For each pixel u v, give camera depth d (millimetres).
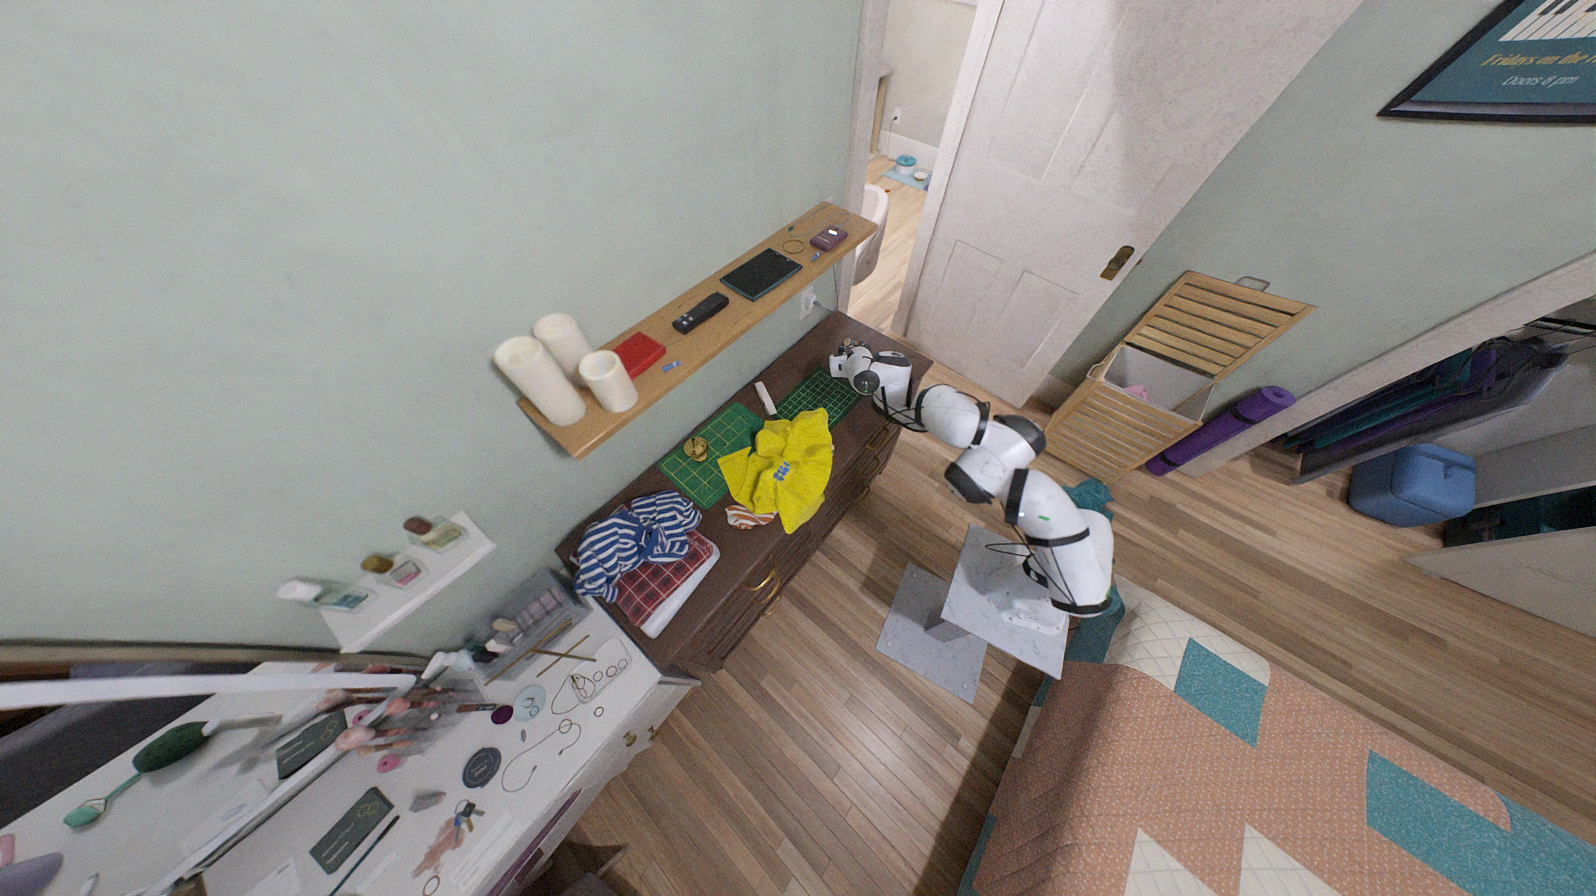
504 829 895
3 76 382
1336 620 1842
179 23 409
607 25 611
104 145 414
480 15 518
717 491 1190
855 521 2067
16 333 436
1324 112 1302
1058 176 1625
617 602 981
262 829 913
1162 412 1729
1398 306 1457
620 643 1067
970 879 1198
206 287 481
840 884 1387
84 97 400
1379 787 1085
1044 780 1190
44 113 395
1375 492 2040
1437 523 2083
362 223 531
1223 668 1201
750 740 1586
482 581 1005
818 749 1572
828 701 1654
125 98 409
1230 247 1573
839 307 1640
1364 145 1303
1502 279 1338
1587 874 1034
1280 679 1187
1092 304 1817
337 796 933
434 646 1008
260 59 437
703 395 1288
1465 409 1744
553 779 935
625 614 1013
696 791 1508
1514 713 1698
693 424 1334
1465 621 1857
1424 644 1805
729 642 1477
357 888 861
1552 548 1703
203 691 650
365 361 604
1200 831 1024
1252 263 1568
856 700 1656
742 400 1375
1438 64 1181
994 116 1651
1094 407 1902
